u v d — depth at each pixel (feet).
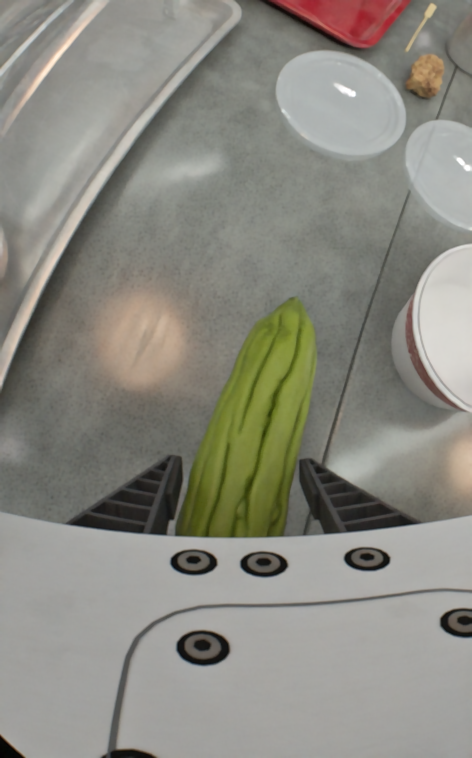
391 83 1.315
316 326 0.901
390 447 0.881
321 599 0.166
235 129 0.959
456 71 1.526
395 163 1.197
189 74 0.877
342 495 0.387
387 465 0.860
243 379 0.449
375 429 0.880
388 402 0.922
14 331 0.488
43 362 0.547
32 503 0.434
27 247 0.581
